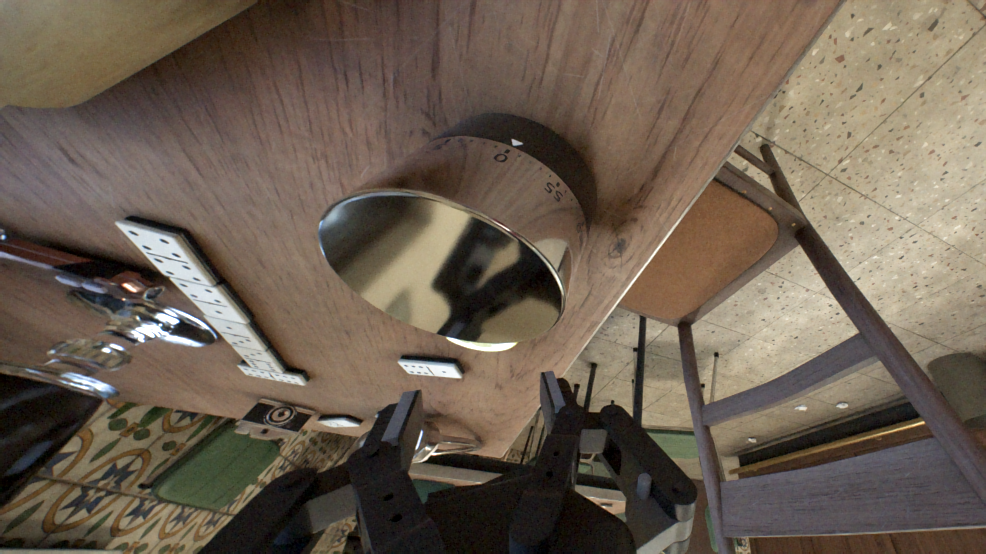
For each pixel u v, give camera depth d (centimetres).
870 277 117.9
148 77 11.5
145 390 36.3
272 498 9.1
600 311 21.0
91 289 18.7
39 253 17.7
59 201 16.1
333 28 10.2
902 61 68.6
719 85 10.9
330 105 12.0
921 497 29.5
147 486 61.1
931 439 30.2
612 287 19.1
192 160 14.0
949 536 158.7
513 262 8.6
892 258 110.5
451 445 48.3
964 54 67.2
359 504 8.9
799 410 215.5
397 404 14.3
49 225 17.4
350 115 12.2
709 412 55.3
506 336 11.4
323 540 213.2
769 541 242.8
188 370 31.4
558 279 9.1
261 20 10.1
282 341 26.0
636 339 157.6
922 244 105.4
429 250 8.4
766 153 77.6
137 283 19.2
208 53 10.9
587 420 14.4
